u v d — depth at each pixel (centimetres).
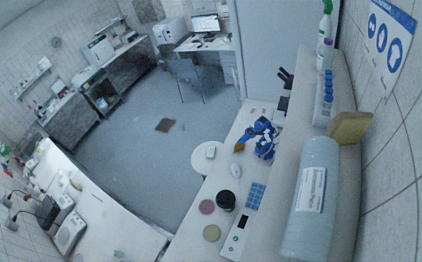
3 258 33.5
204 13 278.3
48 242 82.8
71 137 270.7
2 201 68.7
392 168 20.9
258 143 94.2
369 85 36.9
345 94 50.7
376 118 31.1
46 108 237.2
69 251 81.3
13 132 203.1
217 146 151.6
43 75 238.0
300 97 54.5
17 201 91.0
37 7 180.7
